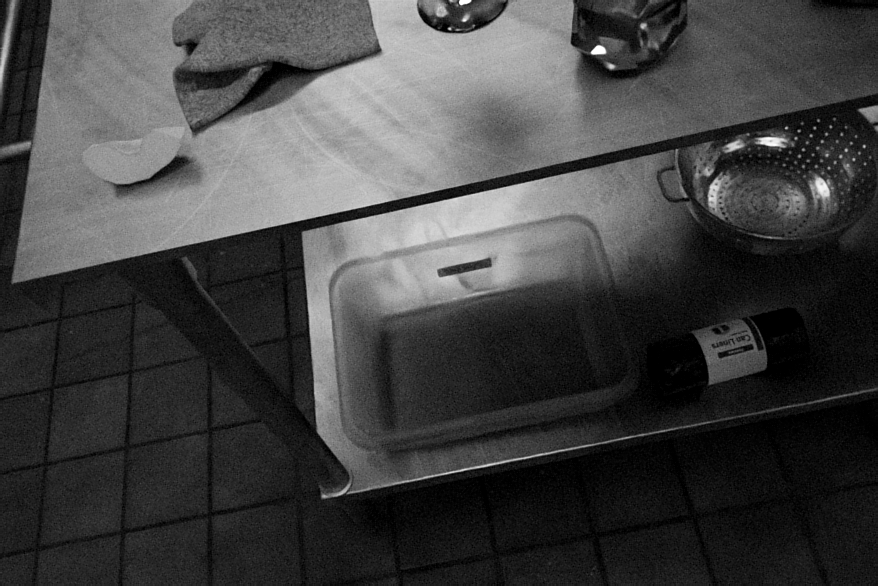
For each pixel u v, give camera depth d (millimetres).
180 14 665
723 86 560
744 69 565
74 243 580
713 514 1297
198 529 1416
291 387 1524
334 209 560
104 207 593
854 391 1115
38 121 649
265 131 606
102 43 685
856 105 545
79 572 1410
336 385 1240
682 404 1143
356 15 645
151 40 677
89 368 1614
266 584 1351
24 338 1675
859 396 1121
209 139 610
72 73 672
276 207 568
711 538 1280
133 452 1508
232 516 1418
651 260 1264
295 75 630
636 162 1360
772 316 1114
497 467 1149
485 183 555
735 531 1280
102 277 1722
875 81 543
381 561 1340
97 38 689
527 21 620
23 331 1684
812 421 1346
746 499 1301
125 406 1559
